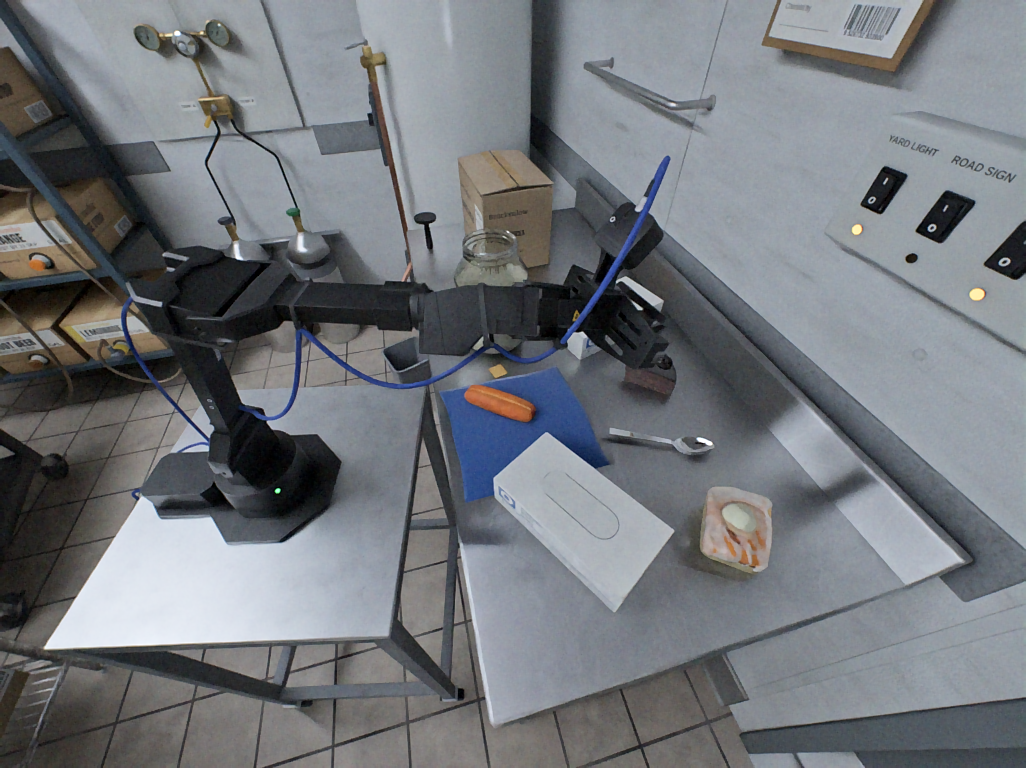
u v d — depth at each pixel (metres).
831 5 0.515
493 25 1.178
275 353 2.255
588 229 1.321
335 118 1.762
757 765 1.068
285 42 1.556
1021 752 0.590
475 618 0.552
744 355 0.778
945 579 0.545
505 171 1.163
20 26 1.337
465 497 0.675
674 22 0.842
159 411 1.982
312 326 2.415
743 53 0.697
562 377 0.860
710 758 1.080
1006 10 0.400
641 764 1.076
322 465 0.724
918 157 0.453
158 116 1.600
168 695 1.206
